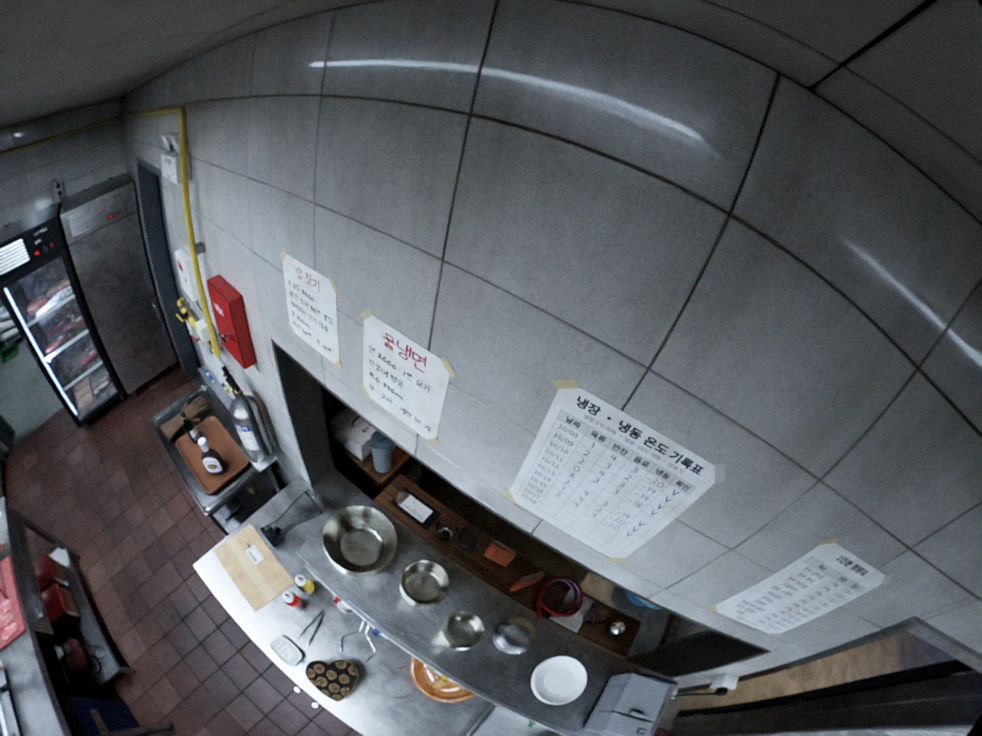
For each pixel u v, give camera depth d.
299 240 0.674
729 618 0.526
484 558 1.468
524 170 0.379
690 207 0.304
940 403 0.178
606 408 0.473
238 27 0.372
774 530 0.394
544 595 1.374
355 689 0.922
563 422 0.526
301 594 1.160
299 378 1.157
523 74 0.317
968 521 0.160
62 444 1.717
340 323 0.723
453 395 0.633
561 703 0.652
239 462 1.593
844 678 1.316
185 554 1.705
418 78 0.377
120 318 1.970
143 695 0.843
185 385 2.713
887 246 0.183
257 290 0.896
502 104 0.348
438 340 0.587
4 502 0.695
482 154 0.394
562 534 0.666
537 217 0.401
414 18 0.326
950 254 0.131
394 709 0.893
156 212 1.779
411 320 0.599
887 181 0.156
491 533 2.462
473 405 0.617
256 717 1.086
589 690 0.710
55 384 1.501
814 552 0.357
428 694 0.904
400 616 0.820
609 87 0.282
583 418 0.503
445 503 2.574
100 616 1.040
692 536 0.491
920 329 0.181
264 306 0.911
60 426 1.811
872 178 0.166
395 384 0.712
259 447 1.386
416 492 1.648
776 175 0.235
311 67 0.442
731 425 0.380
